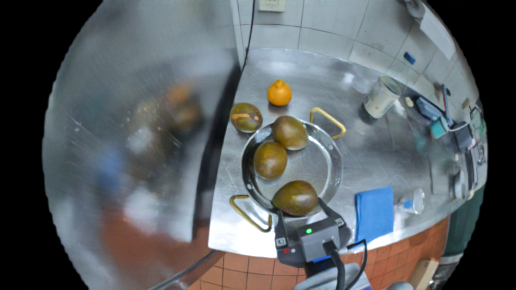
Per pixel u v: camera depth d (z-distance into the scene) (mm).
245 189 316
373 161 367
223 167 369
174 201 217
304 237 134
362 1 195
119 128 100
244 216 274
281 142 334
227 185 353
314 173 359
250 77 481
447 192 283
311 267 153
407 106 455
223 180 358
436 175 322
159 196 177
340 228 206
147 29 89
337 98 447
